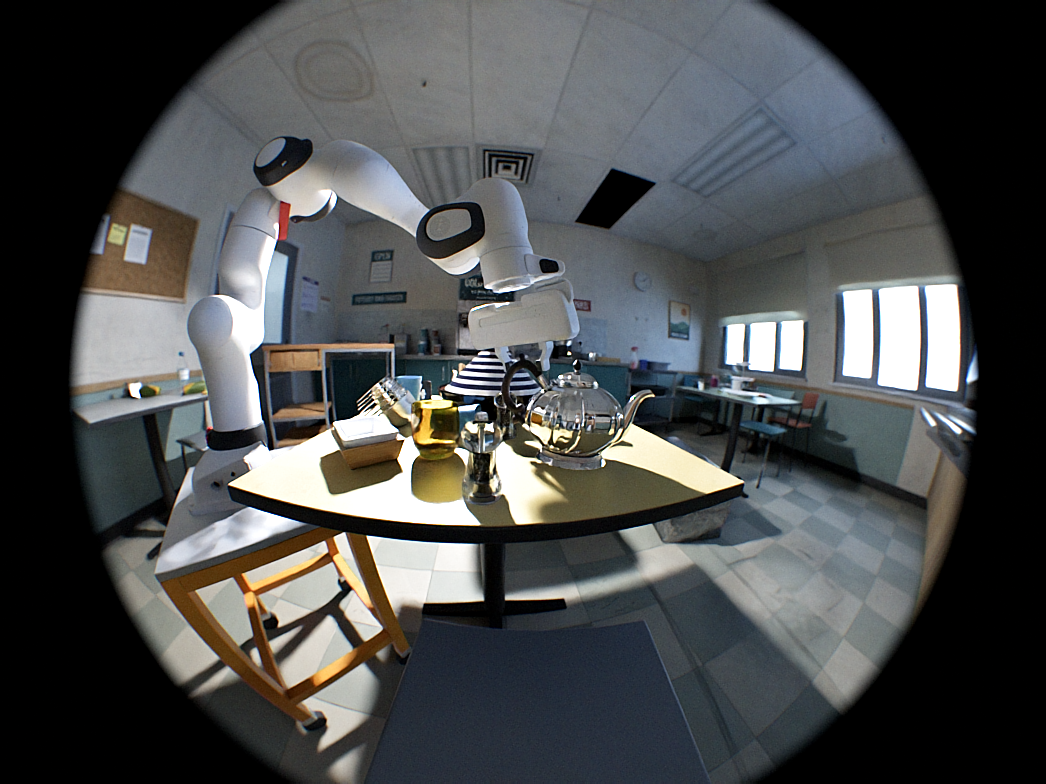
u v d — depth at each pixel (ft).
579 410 1.065
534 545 3.511
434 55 1.966
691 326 10.819
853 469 3.400
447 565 2.936
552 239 9.361
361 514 0.662
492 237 1.041
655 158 4.572
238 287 0.871
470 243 1.032
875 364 2.900
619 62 2.043
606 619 2.096
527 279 1.163
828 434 4.541
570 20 1.326
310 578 2.043
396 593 2.280
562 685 0.661
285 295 5.481
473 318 1.350
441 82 2.658
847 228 2.881
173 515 0.446
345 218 7.466
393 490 0.844
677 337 10.730
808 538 2.327
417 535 0.679
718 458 6.650
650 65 1.923
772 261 6.417
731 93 1.794
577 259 9.622
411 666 0.687
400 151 4.614
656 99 2.699
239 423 0.905
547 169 5.847
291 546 0.820
